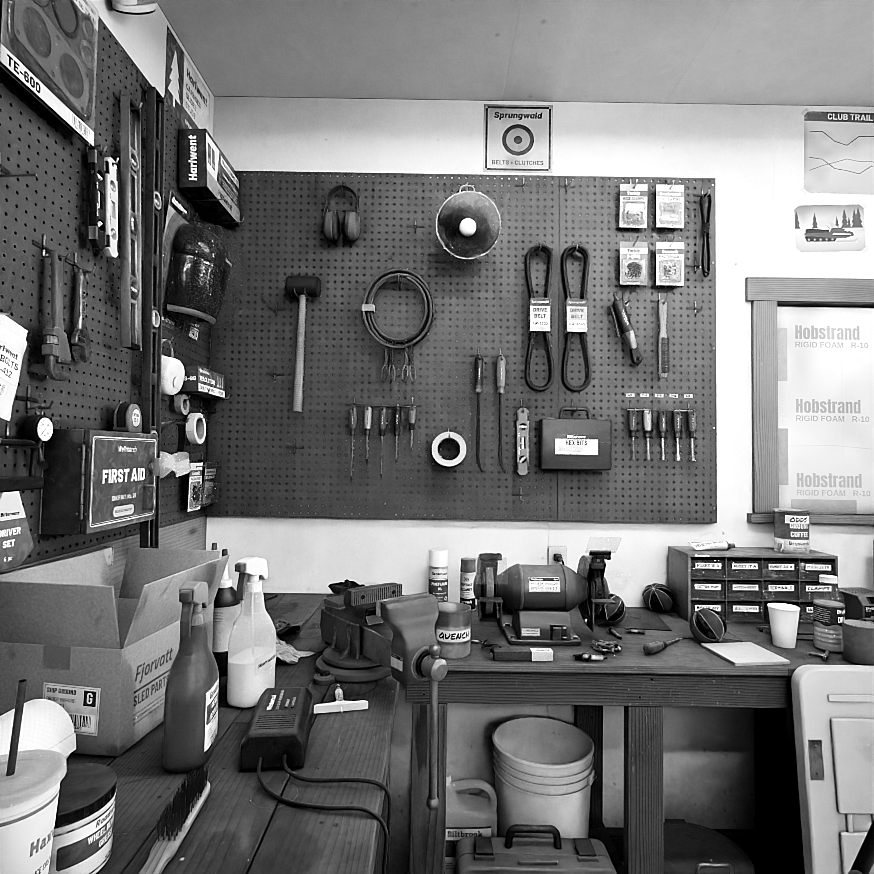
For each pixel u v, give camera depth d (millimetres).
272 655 1163
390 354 1975
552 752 1883
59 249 1206
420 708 1461
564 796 1618
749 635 1709
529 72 1940
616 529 2035
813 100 2068
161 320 1555
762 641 1654
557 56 1861
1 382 991
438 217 1885
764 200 2083
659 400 2028
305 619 1700
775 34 1750
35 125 1128
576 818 1636
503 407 2027
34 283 1132
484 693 1463
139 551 1272
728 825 1994
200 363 1949
